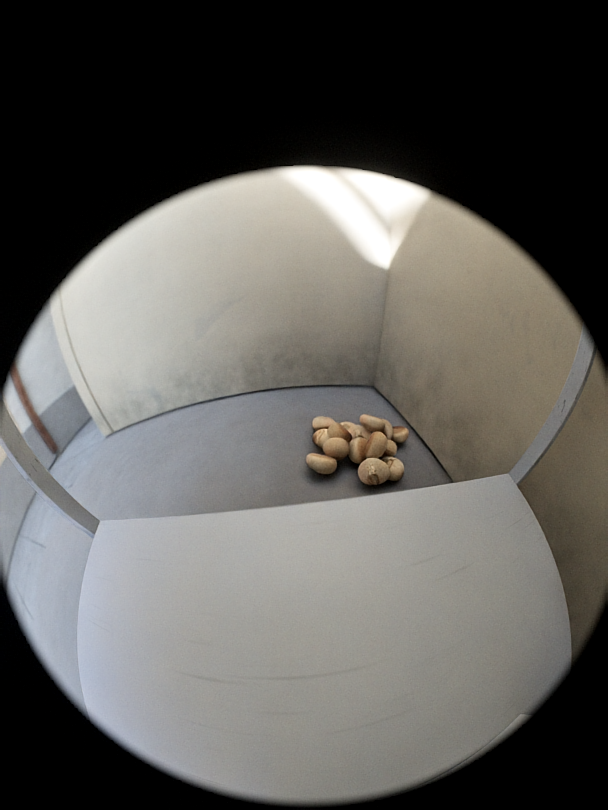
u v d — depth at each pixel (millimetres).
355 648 123
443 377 475
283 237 313
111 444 820
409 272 353
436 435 593
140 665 82
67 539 359
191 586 156
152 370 718
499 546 166
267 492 537
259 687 97
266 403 904
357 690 94
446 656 100
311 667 113
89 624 85
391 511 214
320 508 219
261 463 614
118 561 159
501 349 214
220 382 913
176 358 720
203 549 185
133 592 138
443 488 234
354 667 110
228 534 198
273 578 168
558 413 102
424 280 319
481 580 144
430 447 642
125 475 608
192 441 722
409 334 562
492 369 271
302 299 613
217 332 678
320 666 113
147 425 897
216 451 666
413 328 522
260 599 154
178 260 273
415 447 667
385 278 499
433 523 200
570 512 113
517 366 190
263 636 131
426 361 531
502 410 285
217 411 887
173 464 632
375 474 484
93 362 467
